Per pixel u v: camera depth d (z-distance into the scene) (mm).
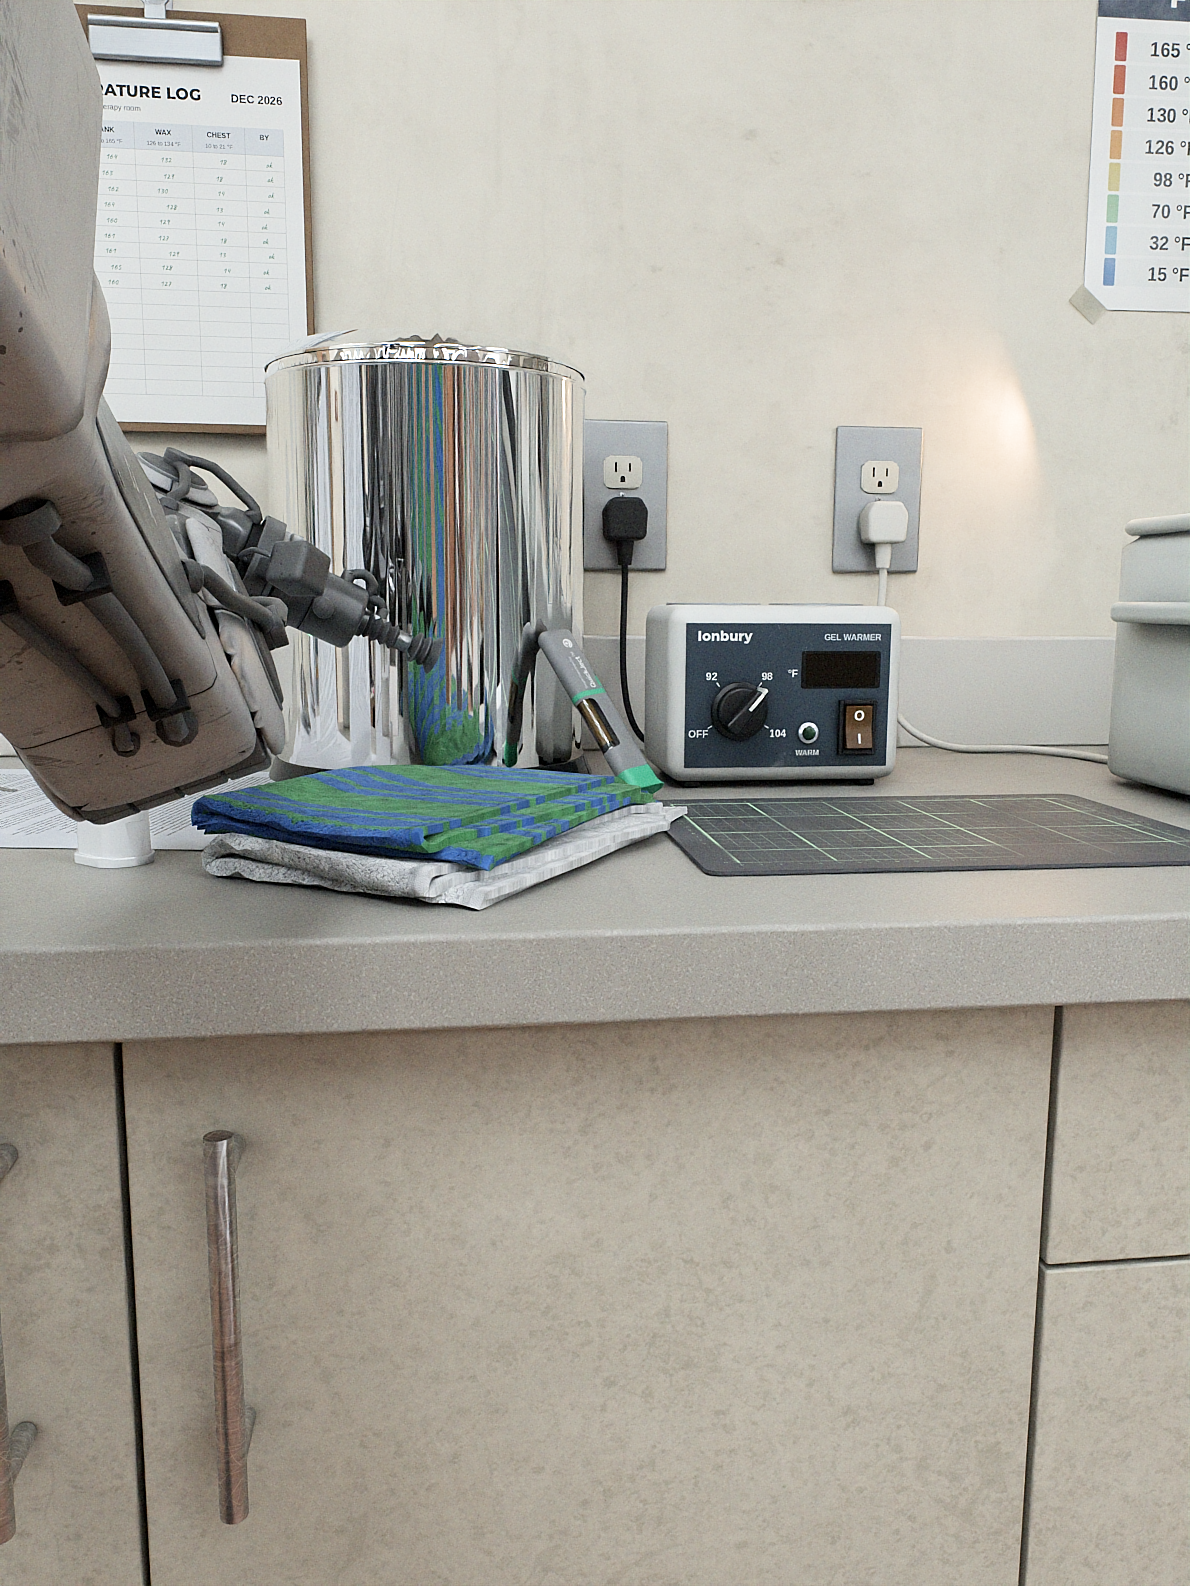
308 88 1016
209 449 1048
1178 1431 631
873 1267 595
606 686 1102
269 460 887
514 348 834
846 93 1072
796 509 1121
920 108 1082
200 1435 563
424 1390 574
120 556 291
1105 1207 606
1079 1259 609
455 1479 583
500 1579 594
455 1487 583
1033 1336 612
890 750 900
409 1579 587
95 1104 534
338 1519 578
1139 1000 548
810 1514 611
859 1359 601
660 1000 518
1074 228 1116
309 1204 553
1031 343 1126
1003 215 1106
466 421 823
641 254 1070
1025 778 954
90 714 364
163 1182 543
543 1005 512
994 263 1111
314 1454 571
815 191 1081
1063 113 1099
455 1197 562
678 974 517
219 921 521
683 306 1081
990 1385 613
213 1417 562
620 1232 575
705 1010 521
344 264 1040
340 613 756
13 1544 559
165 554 345
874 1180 588
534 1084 558
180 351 1018
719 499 1111
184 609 351
